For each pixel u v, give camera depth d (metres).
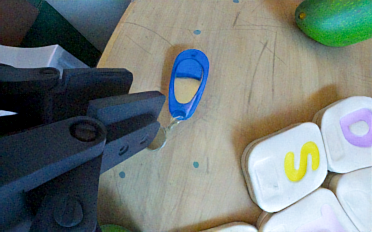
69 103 0.056
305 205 0.097
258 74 0.142
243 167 0.123
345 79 0.129
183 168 0.134
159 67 0.154
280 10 0.154
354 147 0.100
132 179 0.137
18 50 0.177
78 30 0.766
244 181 0.127
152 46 0.160
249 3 0.159
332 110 0.109
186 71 0.129
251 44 0.149
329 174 0.111
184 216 0.126
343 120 0.107
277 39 0.147
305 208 0.097
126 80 0.080
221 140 0.135
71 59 0.201
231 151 0.133
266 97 0.138
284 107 0.134
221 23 0.157
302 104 0.132
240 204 0.123
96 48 0.998
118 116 0.053
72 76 0.053
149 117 0.067
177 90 0.135
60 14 0.571
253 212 0.120
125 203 0.133
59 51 0.170
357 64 0.131
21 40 0.436
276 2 0.157
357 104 0.106
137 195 0.134
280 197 0.104
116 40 0.167
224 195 0.126
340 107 0.108
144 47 0.161
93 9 0.551
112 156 0.051
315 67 0.137
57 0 0.479
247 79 0.143
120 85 0.078
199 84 0.134
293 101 0.134
